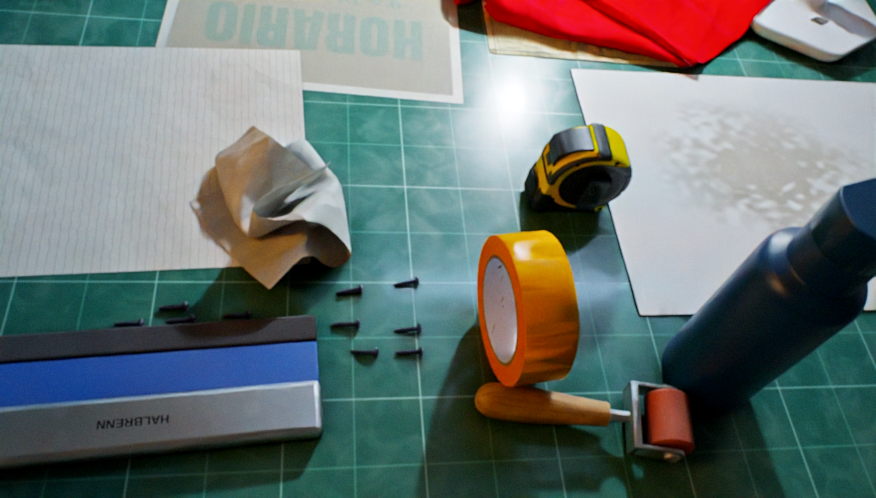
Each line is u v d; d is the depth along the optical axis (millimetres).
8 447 453
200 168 613
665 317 607
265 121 654
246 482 480
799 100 792
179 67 672
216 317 541
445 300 582
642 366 578
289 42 715
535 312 468
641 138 718
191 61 678
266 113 659
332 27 737
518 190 658
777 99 786
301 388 505
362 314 563
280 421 490
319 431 493
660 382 572
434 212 629
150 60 671
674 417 520
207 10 721
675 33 814
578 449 530
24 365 489
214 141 632
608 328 592
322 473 491
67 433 463
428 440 516
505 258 495
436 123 688
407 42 743
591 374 566
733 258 652
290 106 669
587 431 539
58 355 495
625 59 785
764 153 734
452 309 578
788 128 763
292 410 495
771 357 474
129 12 703
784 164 730
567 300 474
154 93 651
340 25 740
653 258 637
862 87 823
